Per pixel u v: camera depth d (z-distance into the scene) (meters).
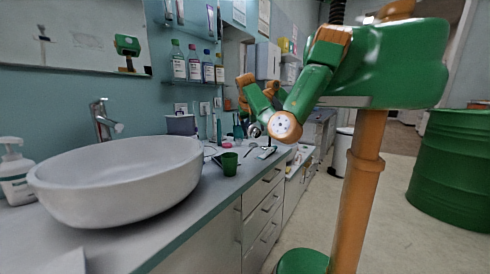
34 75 0.508
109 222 0.333
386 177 2.096
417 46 0.367
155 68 0.798
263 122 0.416
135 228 0.381
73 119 0.592
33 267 0.295
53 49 0.523
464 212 1.278
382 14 0.436
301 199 1.661
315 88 0.359
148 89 0.786
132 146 0.633
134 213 0.344
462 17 2.223
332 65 0.352
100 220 0.325
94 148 0.545
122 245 0.338
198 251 0.465
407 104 0.392
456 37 2.285
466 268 0.998
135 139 0.637
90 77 0.613
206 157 0.813
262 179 0.753
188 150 0.635
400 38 0.374
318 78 0.357
